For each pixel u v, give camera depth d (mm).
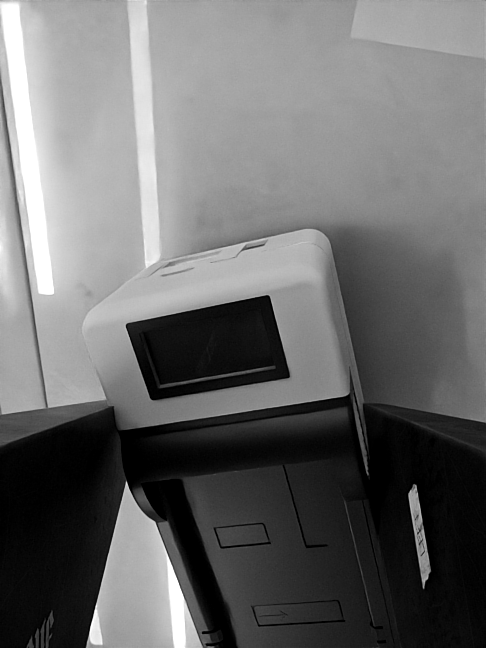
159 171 149
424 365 156
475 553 67
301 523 126
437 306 150
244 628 140
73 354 173
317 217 147
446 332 152
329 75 135
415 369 157
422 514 88
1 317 177
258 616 138
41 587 75
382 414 116
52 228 160
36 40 143
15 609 67
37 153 153
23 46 144
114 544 198
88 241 160
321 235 130
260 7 132
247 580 134
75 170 153
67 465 86
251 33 134
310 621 135
